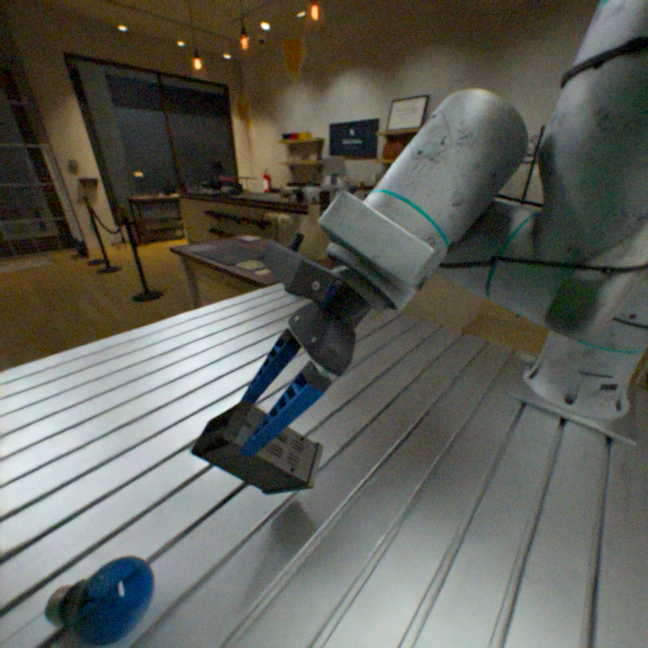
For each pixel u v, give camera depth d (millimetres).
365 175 5041
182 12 4278
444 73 3814
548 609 291
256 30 4832
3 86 4155
